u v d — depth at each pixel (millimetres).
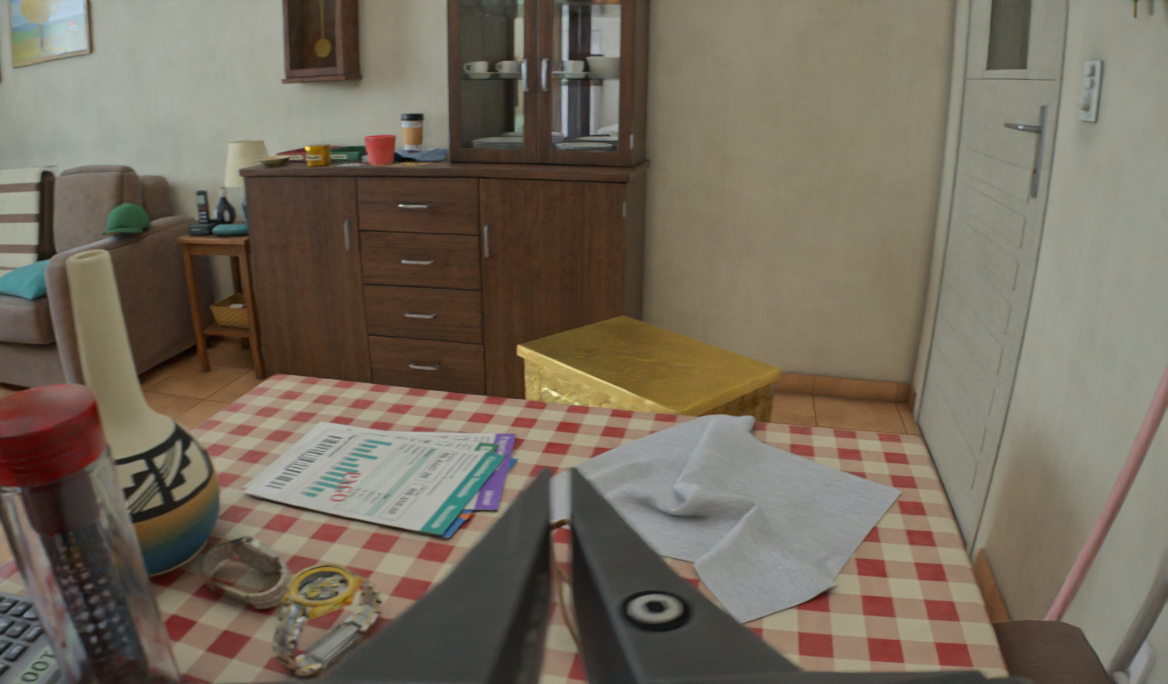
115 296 500
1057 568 1285
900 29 2323
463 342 2545
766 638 505
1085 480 1218
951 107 2335
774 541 609
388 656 72
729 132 2561
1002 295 1778
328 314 2602
